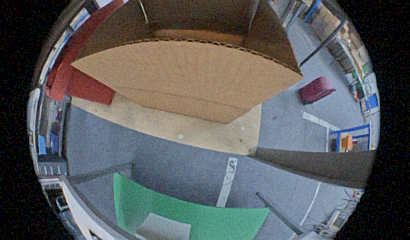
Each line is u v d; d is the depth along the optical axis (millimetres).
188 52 62
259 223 491
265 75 67
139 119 342
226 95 126
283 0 122
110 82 146
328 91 536
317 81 617
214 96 138
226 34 243
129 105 351
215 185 775
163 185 769
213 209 533
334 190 608
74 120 862
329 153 74
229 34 241
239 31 221
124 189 542
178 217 516
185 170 799
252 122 341
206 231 490
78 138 815
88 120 865
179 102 204
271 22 90
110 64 81
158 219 470
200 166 806
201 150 829
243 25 198
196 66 78
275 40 88
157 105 274
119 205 506
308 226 514
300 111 893
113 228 129
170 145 835
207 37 269
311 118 878
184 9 178
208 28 234
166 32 261
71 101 363
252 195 749
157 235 321
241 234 473
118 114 345
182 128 337
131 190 544
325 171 71
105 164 779
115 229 131
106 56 65
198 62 72
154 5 158
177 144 837
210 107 196
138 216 498
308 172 105
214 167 804
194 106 212
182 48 59
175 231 402
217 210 531
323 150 799
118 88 180
